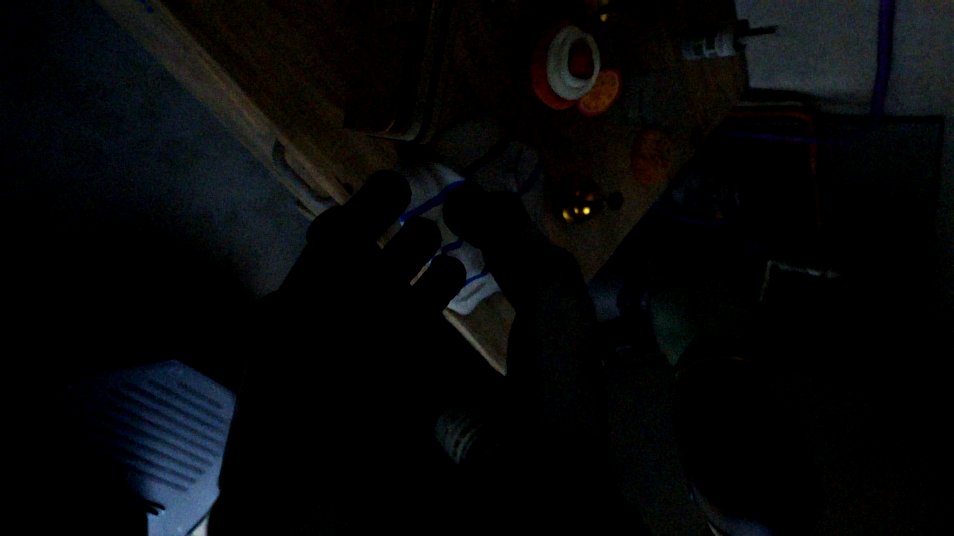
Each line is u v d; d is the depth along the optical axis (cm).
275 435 10.5
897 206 68.1
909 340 86.1
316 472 12.0
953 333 80.2
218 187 113.3
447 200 16.9
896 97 58.8
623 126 57.1
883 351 81.5
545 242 13.8
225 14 32.4
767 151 75.0
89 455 91.7
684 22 57.9
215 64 33.0
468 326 52.3
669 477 98.5
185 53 85.1
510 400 11.0
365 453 13.2
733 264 102.8
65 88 94.9
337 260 14.2
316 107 37.1
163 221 109.3
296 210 124.7
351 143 39.4
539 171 48.3
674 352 38.6
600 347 42.7
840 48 58.7
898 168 64.0
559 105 44.6
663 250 47.3
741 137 76.3
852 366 94.6
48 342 88.0
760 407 32.9
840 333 98.4
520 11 44.9
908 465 81.9
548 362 10.9
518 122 48.3
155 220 108.4
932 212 65.8
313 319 13.5
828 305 92.7
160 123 104.0
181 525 105.4
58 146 96.5
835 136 66.1
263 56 34.2
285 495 9.9
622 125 57.0
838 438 88.5
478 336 53.6
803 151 70.9
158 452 98.2
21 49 90.6
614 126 56.3
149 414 95.3
